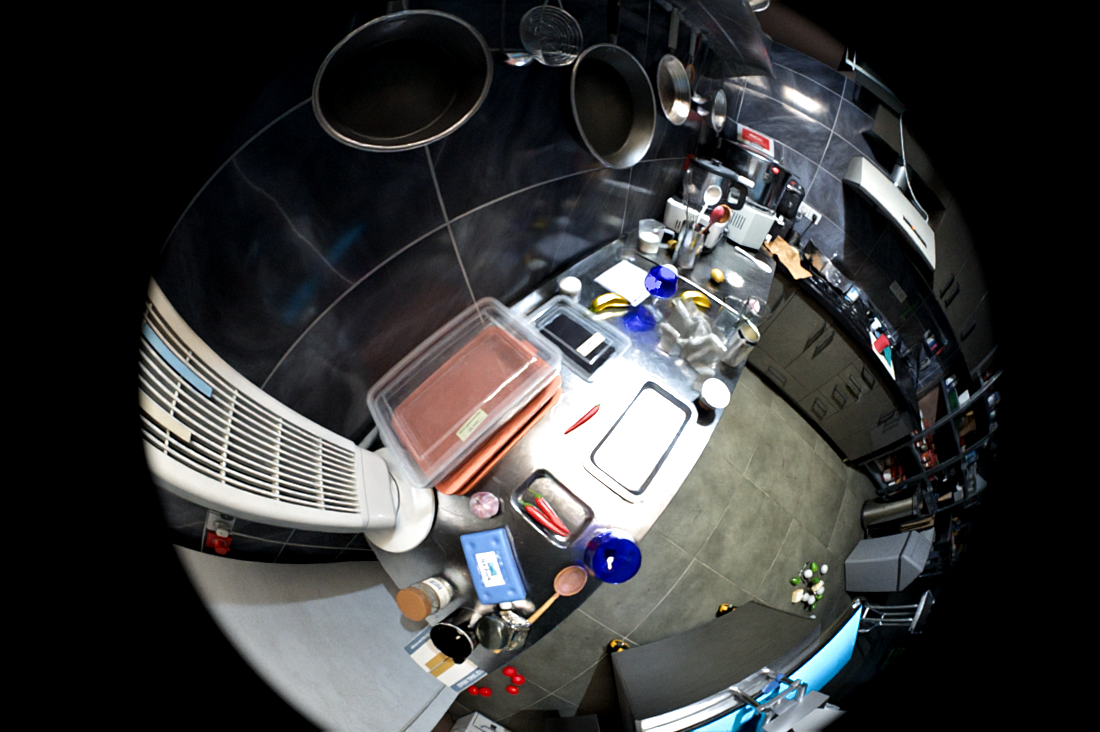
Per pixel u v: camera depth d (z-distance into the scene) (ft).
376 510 0.965
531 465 1.598
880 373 2.284
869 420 2.840
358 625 1.017
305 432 0.670
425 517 1.319
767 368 4.768
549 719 0.912
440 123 0.511
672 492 1.508
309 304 0.730
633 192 2.248
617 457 1.629
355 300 0.961
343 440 0.915
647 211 2.756
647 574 3.338
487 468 1.541
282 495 0.445
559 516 1.437
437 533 1.330
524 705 1.739
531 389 1.632
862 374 2.699
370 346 1.199
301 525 0.488
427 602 0.844
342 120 0.250
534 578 1.232
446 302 1.514
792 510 3.626
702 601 2.955
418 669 1.022
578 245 2.232
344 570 1.553
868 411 2.810
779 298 3.580
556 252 2.065
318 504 0.585
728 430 4.617
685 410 1.779
